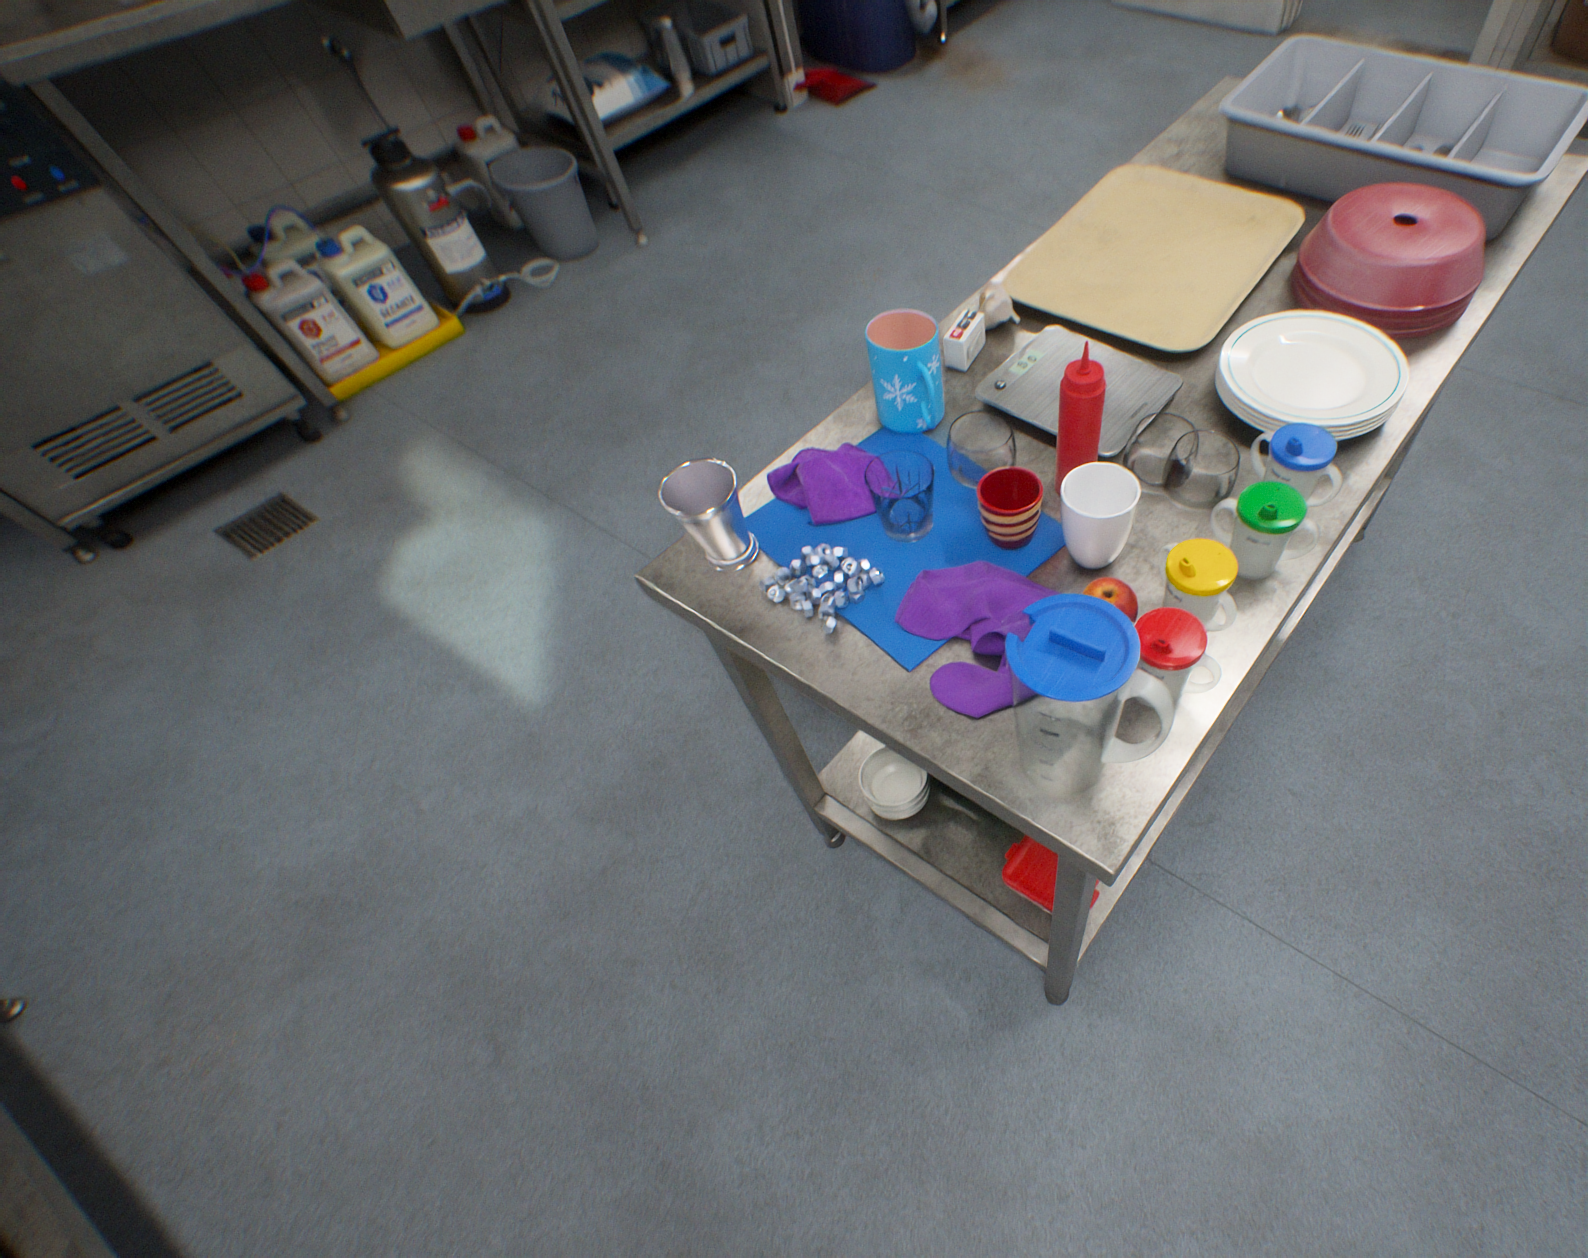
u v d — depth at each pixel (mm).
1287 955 1591
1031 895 1364
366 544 2245
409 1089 1510
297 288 2416
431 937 1658
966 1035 1527
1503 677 1922
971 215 3078
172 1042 1569
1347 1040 1507
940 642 919
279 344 2314
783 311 2786
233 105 2545
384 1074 1525
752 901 1678
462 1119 1480
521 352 2689
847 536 1011
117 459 2238
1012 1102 1465
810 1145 1438
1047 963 1340
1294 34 3774
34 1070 1553
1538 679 1916
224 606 2136
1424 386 1133
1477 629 1998
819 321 2752
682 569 992
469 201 3128
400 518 2295
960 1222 1372
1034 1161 1416
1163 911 1643
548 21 2473
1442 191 1209
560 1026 1558
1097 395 906
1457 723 1859
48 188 1849
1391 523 2193
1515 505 2212
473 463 2411
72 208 1894
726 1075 1503
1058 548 991
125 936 1681
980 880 1458
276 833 1791
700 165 3314
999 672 895
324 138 2733
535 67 3106
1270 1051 1500
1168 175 1419
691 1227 1381
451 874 1729
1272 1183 1391
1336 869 1682
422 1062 1533
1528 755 1811
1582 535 2147
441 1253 1376
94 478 2120
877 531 1014
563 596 2133
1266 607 937
